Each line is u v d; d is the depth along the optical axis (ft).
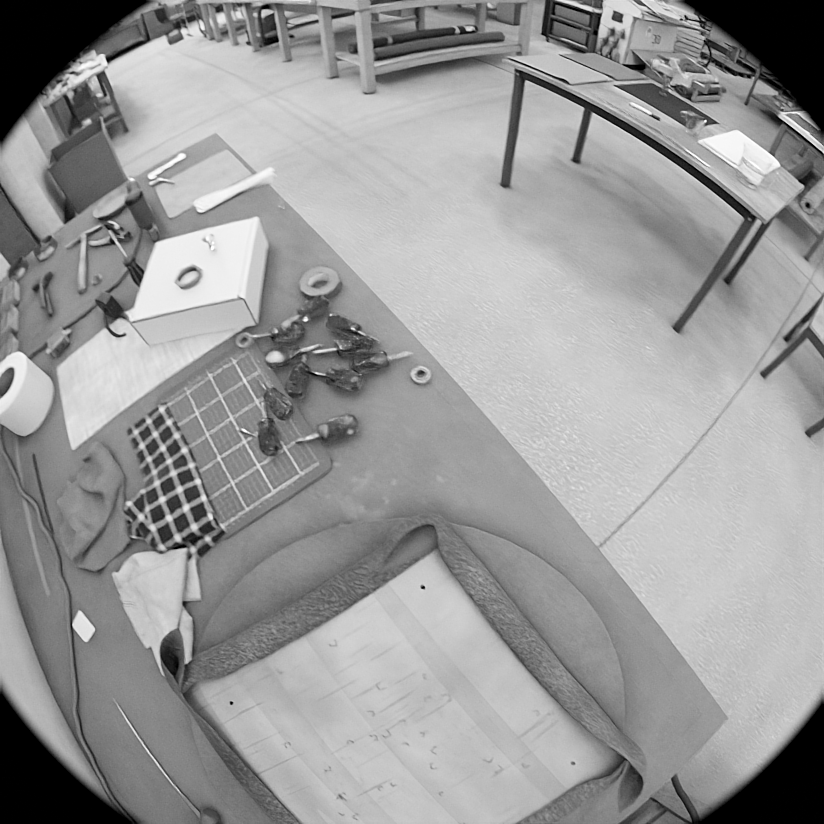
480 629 1.484
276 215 2.948
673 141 3.767
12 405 1.960
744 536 4.343
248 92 9.681
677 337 5.600
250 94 9.578
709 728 1.450
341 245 6.352
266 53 11.708
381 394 2.290
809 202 6.048
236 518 2.008
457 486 2.079
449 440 2.178
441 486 2.080
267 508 2.031
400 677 1.411
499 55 10.646
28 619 1.688
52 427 2.242
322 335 2.456
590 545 1.937
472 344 5.534
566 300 5.847
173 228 2.982
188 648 1.709
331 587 1.549
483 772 1.228
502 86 9.231
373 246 6.321
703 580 4.166
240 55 12.021
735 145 3.839
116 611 1.779
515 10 12.271
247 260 2.376
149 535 1.875
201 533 1.927
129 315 2.561
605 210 6.785
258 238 2.564
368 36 7.365
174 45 15.719
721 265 4.281
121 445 2.185
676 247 6.446
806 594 3.880
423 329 5.641
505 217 6.605
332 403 2.273
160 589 1.778
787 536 4.273
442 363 5.421
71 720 1.447
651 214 6.820
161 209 3.127
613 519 4.553
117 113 8.754
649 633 1.729
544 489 2.062
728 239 6.679
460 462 2.129
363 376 2.337
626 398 5.188
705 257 6.384
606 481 4.744
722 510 4.512
